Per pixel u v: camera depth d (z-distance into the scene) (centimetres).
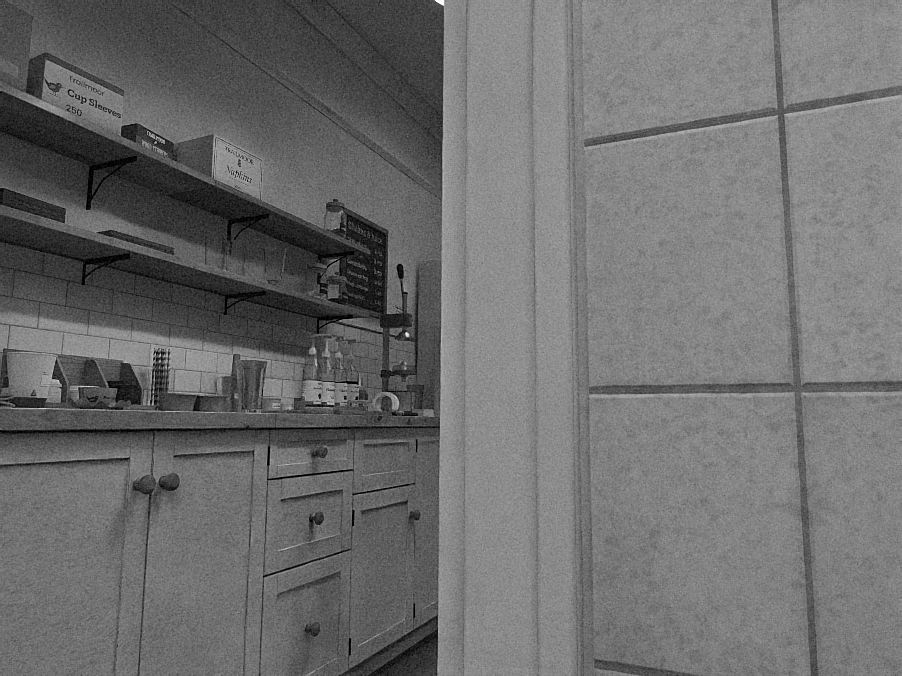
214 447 157.8
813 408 33.1
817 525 32.4
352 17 313.9
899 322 32.0
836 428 32.6
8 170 175.0
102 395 161.5
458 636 39.8
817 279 33.7
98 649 128.3
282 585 178.2
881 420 31.9
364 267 336.6
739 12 36.9
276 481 177.9
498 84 41.6
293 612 182.9
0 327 170.6
